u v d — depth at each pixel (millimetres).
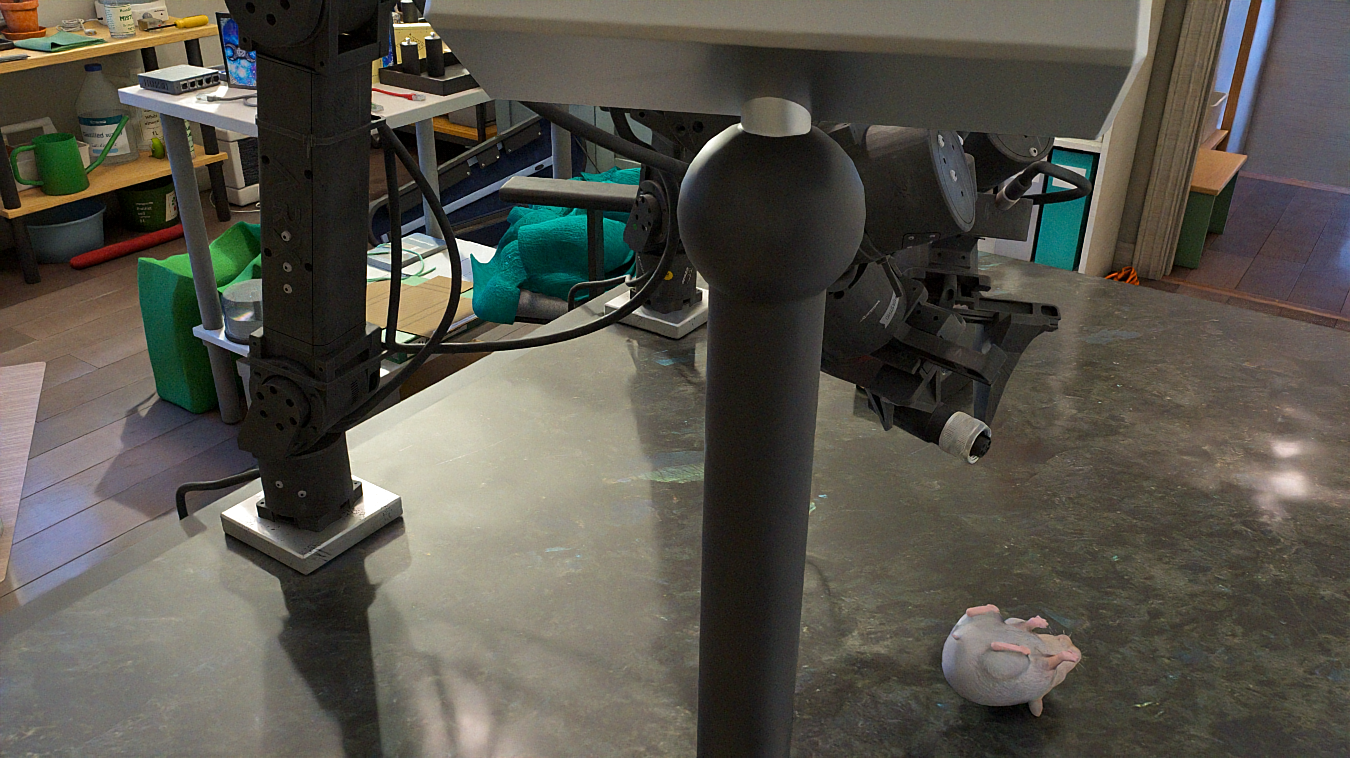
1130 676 687
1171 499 859
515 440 929
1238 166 3245
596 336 1105
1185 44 2839
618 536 811
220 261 2535
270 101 640
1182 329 1130
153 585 758
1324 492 869
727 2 139
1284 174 6176
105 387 2514
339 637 713
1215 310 1172
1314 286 3079
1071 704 666
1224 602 751
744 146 157
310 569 768
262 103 643
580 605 743
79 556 1965
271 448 747
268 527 789
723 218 156
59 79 3255
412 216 3090
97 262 3137
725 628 194
